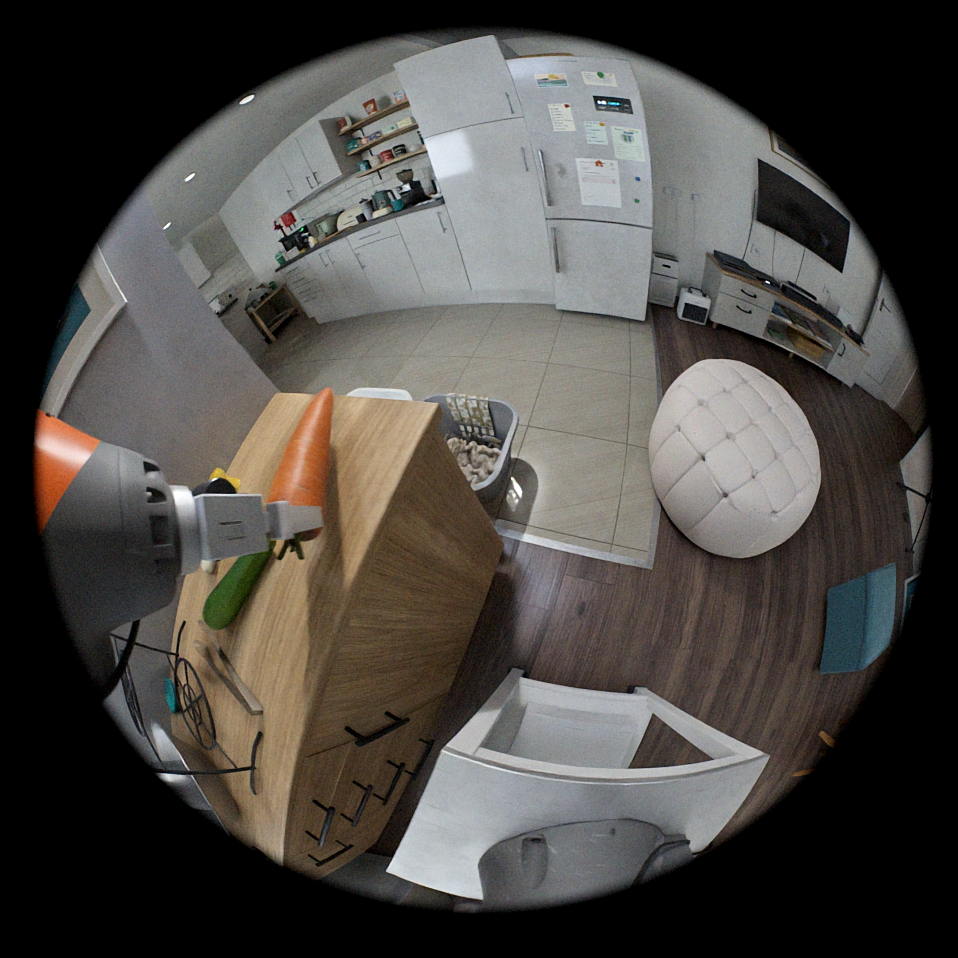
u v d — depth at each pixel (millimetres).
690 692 608
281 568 299
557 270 1376
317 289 2117
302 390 1975
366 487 330
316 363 2144
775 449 577
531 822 128
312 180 1168
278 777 134
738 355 1273
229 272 2173
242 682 214
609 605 872
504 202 1155
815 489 483
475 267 1652
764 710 402
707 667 636
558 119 527
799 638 495
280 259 1815
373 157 1115
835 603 403
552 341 1590
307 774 175
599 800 132
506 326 1756
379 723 364
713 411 700
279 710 198
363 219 1522
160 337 222
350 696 290
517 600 956
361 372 1855
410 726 494
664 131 499
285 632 253
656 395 1253
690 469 732
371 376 1795
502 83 365
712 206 855
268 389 503
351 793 257
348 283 2006
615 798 128
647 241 1020
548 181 911
